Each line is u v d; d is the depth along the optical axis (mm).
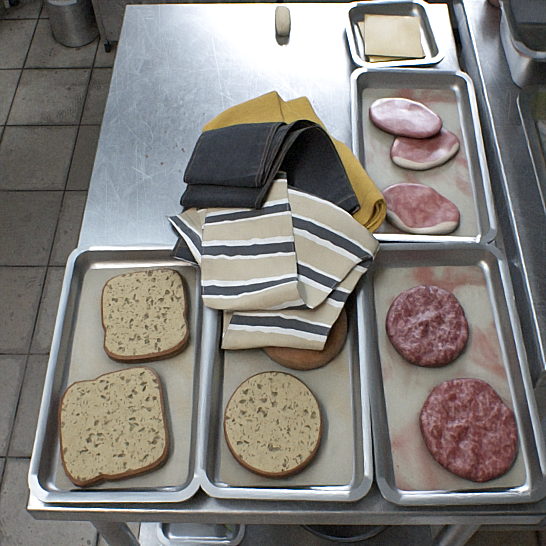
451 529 792
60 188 1978
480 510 631
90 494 621
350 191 783
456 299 733
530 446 651
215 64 961
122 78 948
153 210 823
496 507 633
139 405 672
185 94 929
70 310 735
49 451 657
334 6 1028
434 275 765
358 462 649
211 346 700
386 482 624
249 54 971
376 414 660
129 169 858
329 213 750
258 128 823
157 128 896
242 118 875
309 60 963
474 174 839
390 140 875
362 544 1042
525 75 847
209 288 731
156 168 859
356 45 970
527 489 634
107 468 638
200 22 1011
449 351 698
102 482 645
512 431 656
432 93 920
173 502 619
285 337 687
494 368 704
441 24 1004
